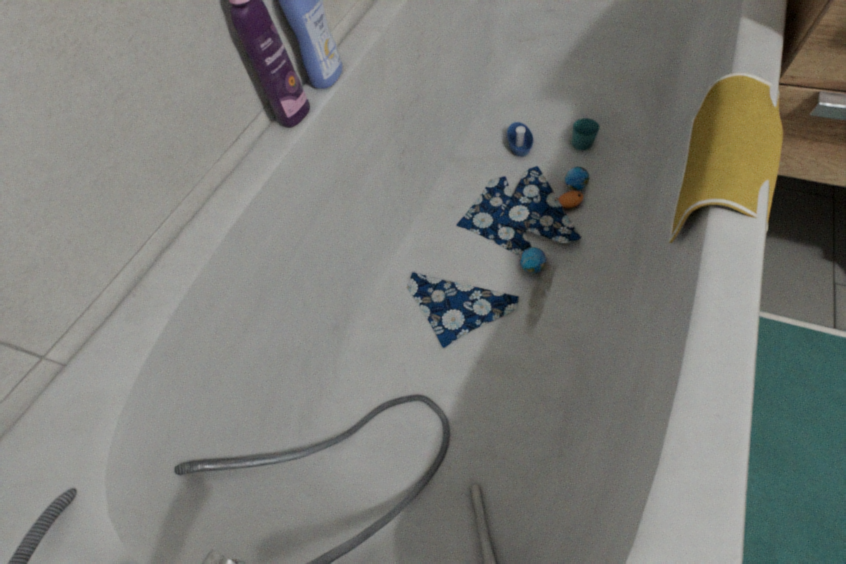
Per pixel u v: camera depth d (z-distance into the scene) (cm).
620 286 89.4
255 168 66.7
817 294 108.1
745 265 50.3
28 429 48.7
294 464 78.5
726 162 56.8
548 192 112.6
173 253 59.7
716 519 38.1
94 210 50.6
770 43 69.6
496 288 102.6
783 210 121.4
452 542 73.3
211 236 60.6
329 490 78.2
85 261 51.4
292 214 73.3
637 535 38.5
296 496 72.7
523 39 131.8
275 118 73.2
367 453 85.4
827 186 124.0
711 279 49.9
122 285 56.6
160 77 53.1
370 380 93.6
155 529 46.0
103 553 41.6
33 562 41.8
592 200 112.6
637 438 49.1
